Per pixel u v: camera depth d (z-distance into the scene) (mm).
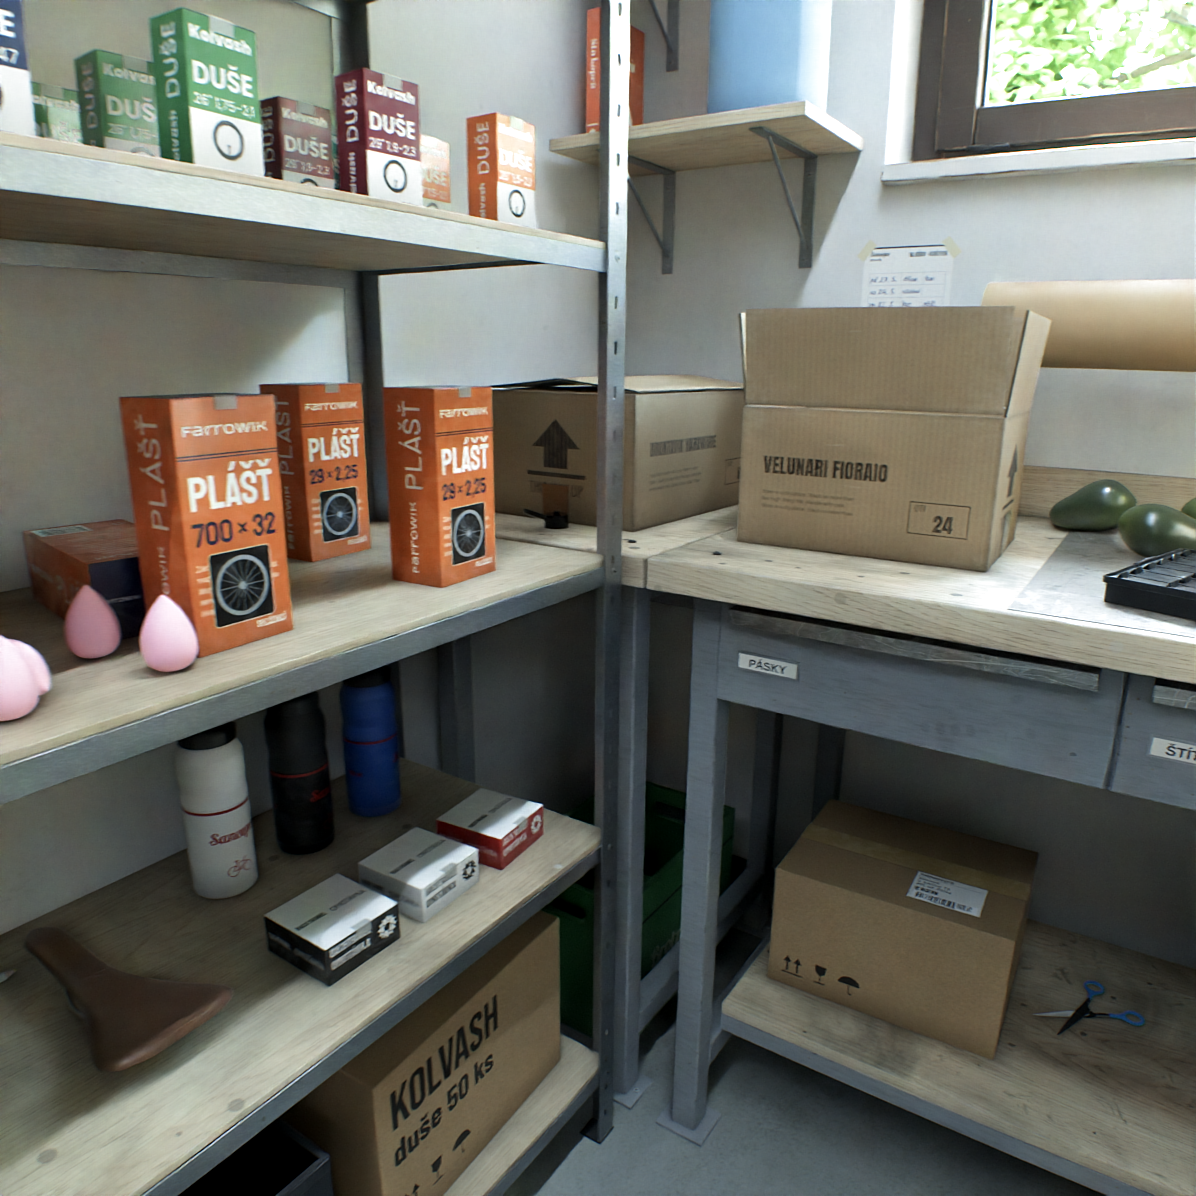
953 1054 1212
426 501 906
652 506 1257
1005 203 1341
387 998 865
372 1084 920
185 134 607
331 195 660
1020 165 1292
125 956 916
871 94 1412
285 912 925
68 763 560
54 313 899
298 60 1082
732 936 1787
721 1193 1218
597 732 1163
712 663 1114
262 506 730
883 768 1665
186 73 594
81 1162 671
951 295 1415
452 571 934
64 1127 702
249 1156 931
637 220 1698
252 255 1016
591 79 1467
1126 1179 1025
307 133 824
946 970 1206
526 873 1084
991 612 862
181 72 596
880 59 1392
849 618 946
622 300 996
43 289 886
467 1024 1052
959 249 1391
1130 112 1318
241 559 721
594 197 1636
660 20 1526
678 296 1686
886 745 1651
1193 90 1267
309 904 940
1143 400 1297
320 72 1112
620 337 1005
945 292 1418
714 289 1642
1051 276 1329
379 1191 957
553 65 1480
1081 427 1352
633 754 1221
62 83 865
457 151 1332
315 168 839
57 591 792
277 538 748
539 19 1432
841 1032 1255
